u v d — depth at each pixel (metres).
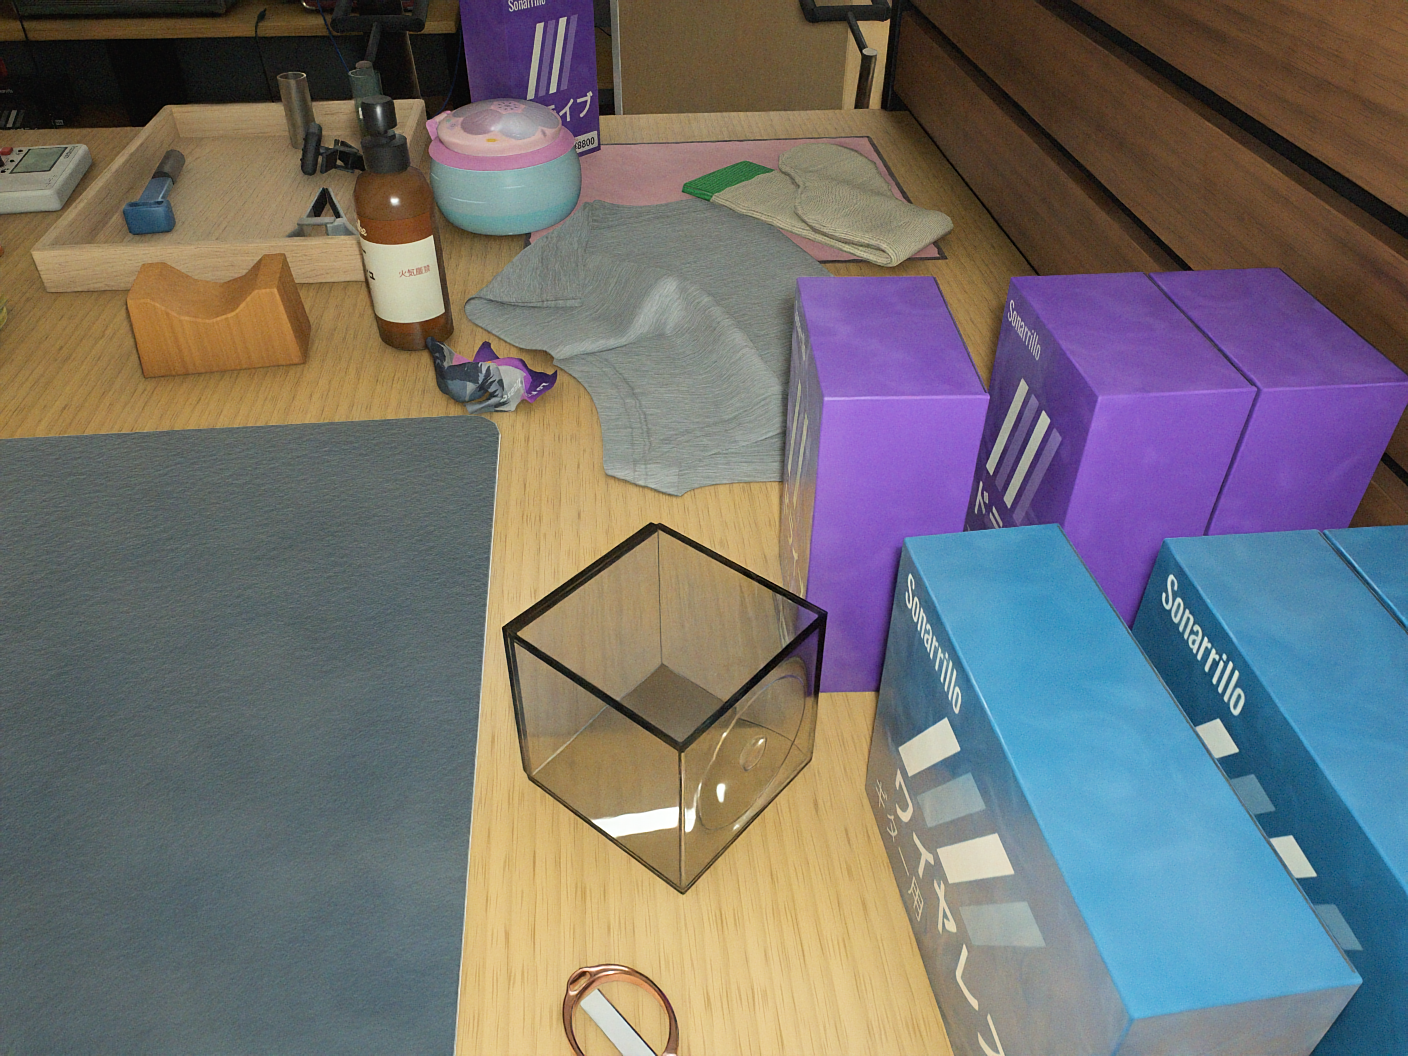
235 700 0.427
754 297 0.709
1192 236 0.516
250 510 0.523
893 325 0.389
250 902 0.357
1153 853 0.238
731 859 0.375
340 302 0.704
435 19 2.783
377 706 0.425
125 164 0.825
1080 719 0.269
